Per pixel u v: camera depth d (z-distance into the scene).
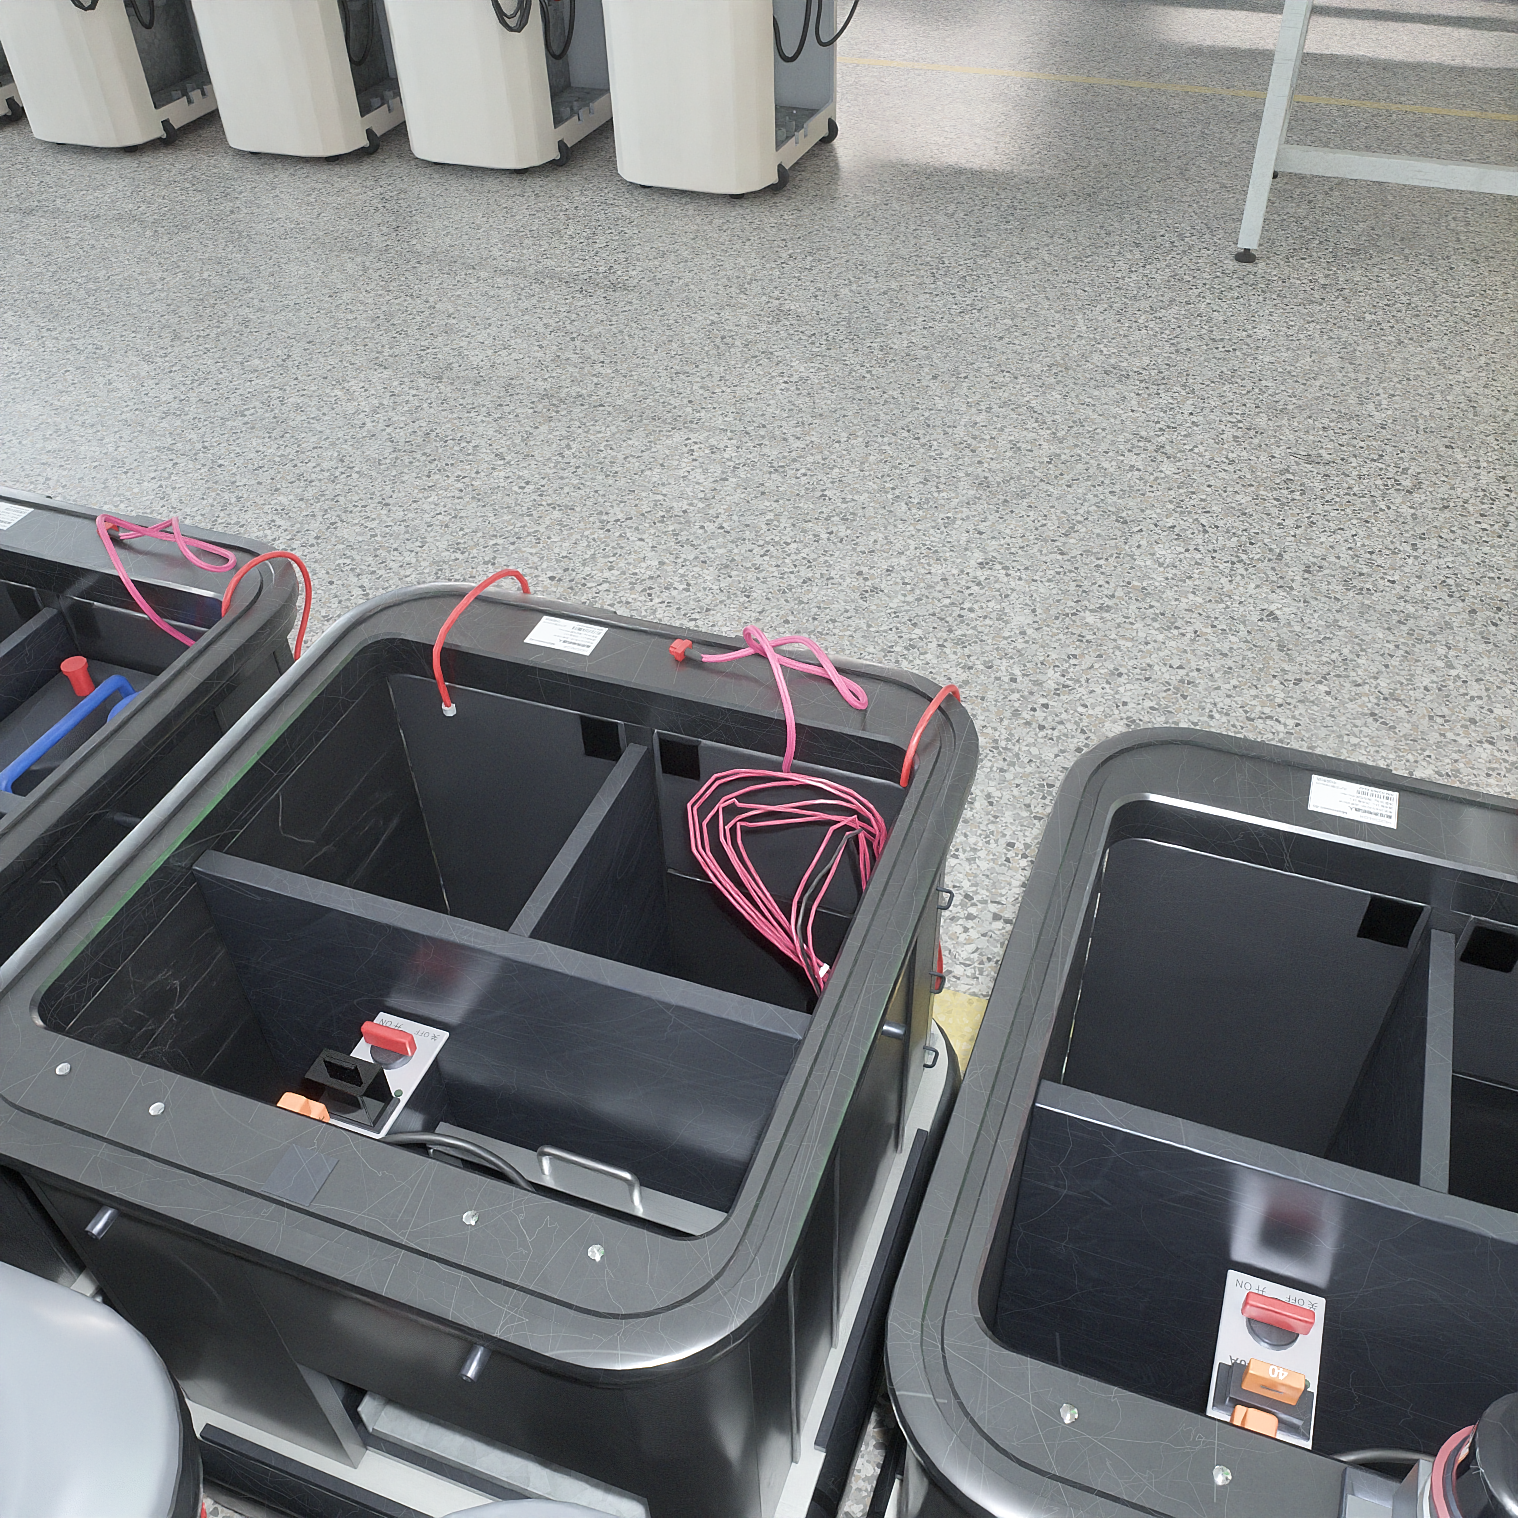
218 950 1.007
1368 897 0.932
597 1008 0.891
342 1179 0.744
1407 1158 0.835
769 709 1.024
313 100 3.337
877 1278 1.090
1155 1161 0.789
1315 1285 0.810
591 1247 0.709
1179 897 0.995
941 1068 1.246
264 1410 0.984
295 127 3.385
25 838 0.945
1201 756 0.973
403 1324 0.768
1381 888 0.924
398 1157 0.753
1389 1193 0.747
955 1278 0.694
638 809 1.097
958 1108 0.767
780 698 1.033
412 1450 0.999
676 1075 0.910
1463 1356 0.803
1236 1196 0.783
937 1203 0.724
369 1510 0.983
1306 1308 0.781
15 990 0.851
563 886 0.986
